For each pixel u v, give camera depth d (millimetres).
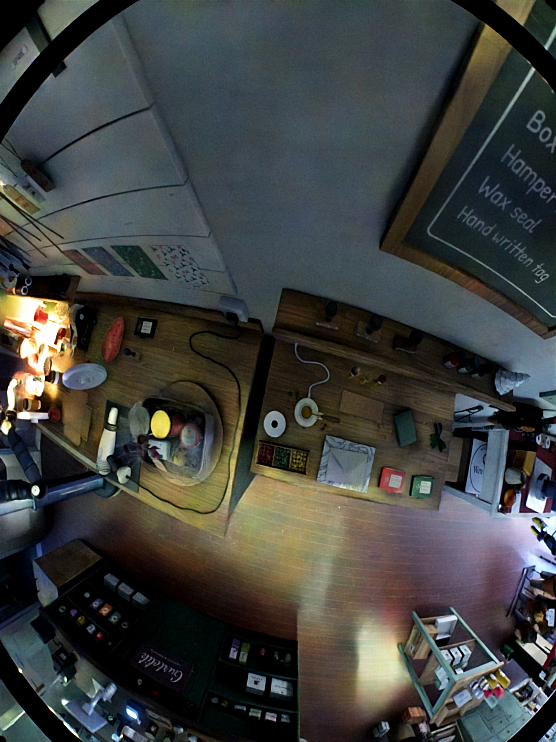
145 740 755
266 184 247
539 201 112
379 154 173
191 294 653
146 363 792
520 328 317
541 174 89
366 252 326
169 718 579
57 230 303
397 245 266
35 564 898
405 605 1500
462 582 1505
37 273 533
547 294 200
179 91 126
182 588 1520
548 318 236
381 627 1480
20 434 1632
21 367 1721
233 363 791
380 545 1566
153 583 1516
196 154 206
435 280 324
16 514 1122
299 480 800
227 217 318
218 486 749
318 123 159
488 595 1471
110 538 1550
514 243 174
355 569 1547
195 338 801
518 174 107
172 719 579
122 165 190
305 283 469
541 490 818
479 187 145
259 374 1002
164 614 1311
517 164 100
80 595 1062
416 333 412
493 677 637
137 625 1087
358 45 82
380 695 1372
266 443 784
